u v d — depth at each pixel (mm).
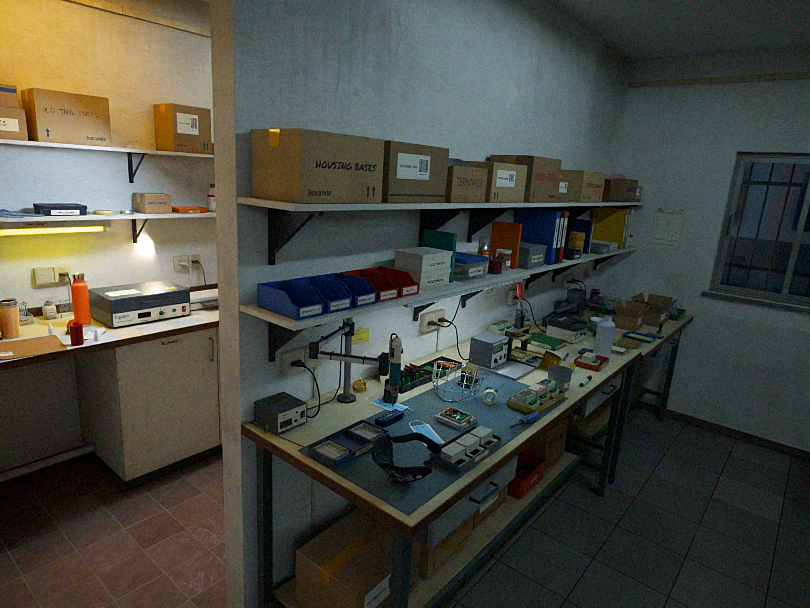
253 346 1716
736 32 3066
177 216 2974
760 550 2625
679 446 3643
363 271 1945
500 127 2633
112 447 2738
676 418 4049
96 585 2159
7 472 2628
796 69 3281
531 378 2308
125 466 2670
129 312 2650
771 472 3376
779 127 3379
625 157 4011
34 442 2860
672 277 3923
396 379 1622
